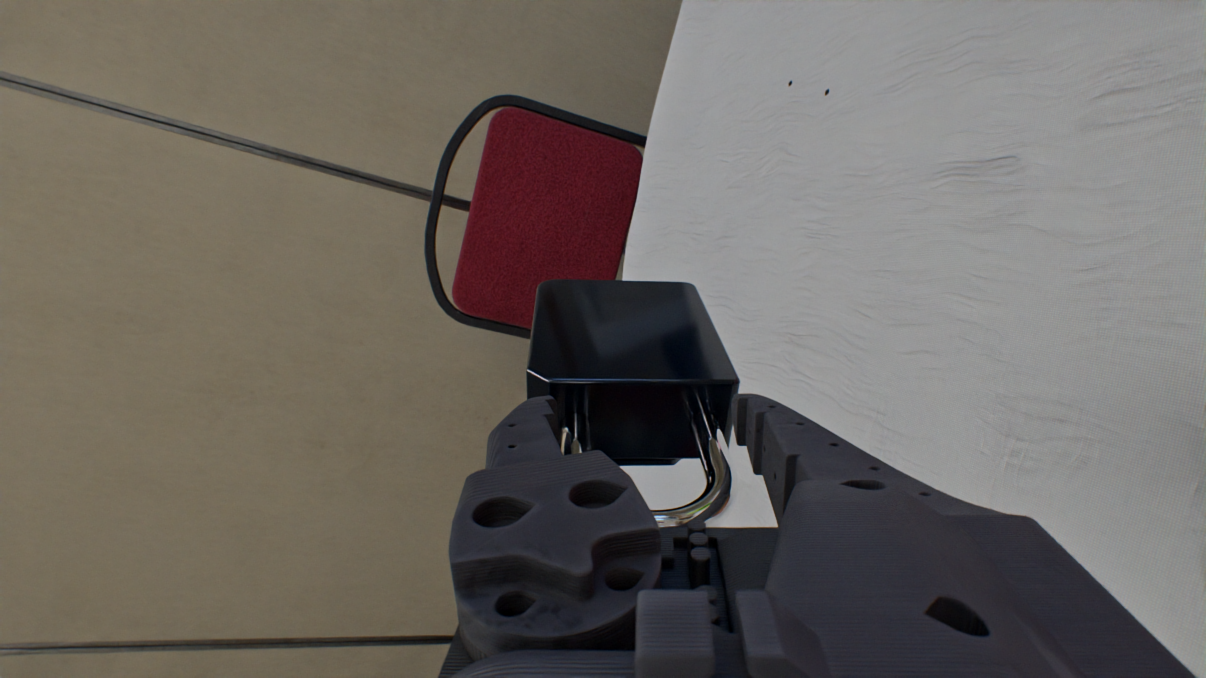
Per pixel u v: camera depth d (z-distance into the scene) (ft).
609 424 0.483
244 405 4.342
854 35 1.388
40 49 3.619
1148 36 0.836
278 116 4.137
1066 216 0.891
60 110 3.699
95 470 4.063
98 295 3.917
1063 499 0.826
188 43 3.885
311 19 4.120
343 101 4.272
